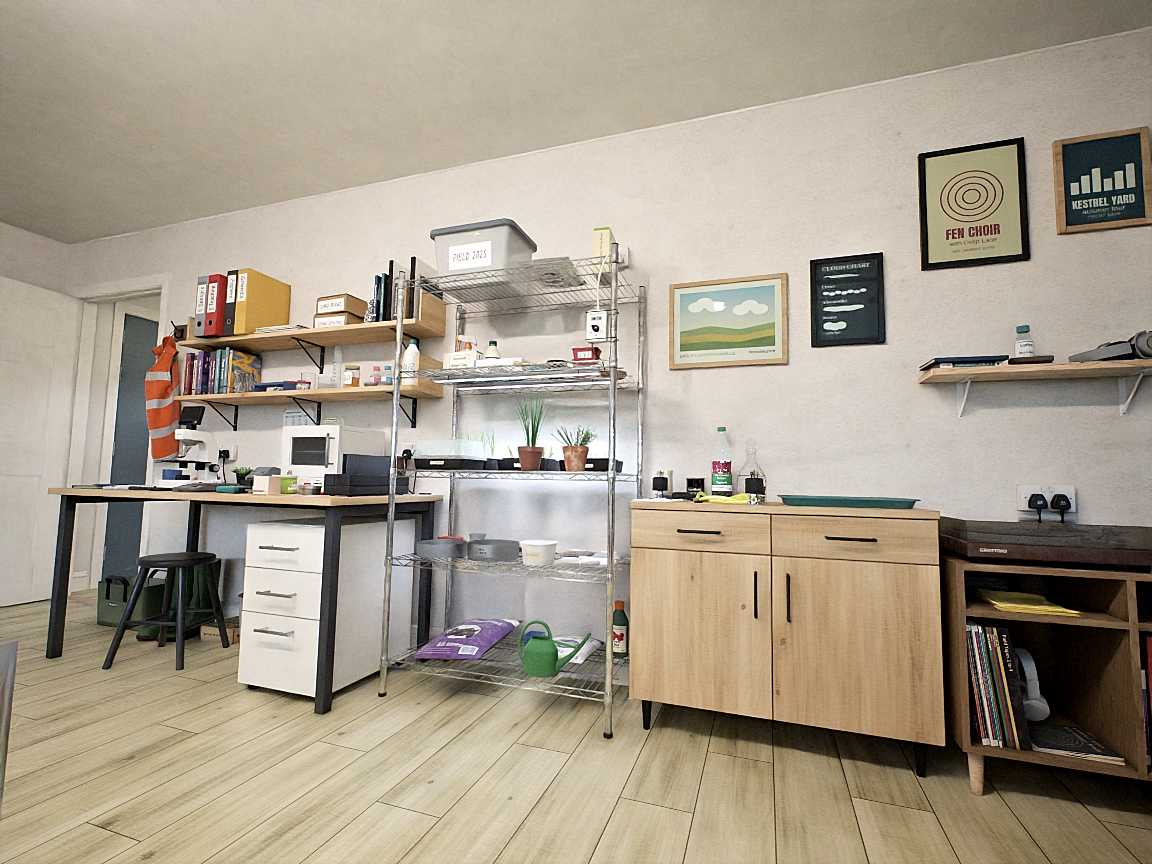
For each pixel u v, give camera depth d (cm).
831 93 211.8
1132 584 135.2
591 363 192.1
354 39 191.0
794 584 163.6
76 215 326.0
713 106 221.3
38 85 216.8
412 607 255.9
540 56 197.0
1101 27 180.0
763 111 220.2
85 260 362.2
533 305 247.8
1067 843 125.6
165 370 309.3
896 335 197.4
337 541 192.5
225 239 319.0
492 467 229.5
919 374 194.0
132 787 140.7
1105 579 144.0
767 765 157.9
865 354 200.3
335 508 191.8
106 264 354.4
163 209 316.5
